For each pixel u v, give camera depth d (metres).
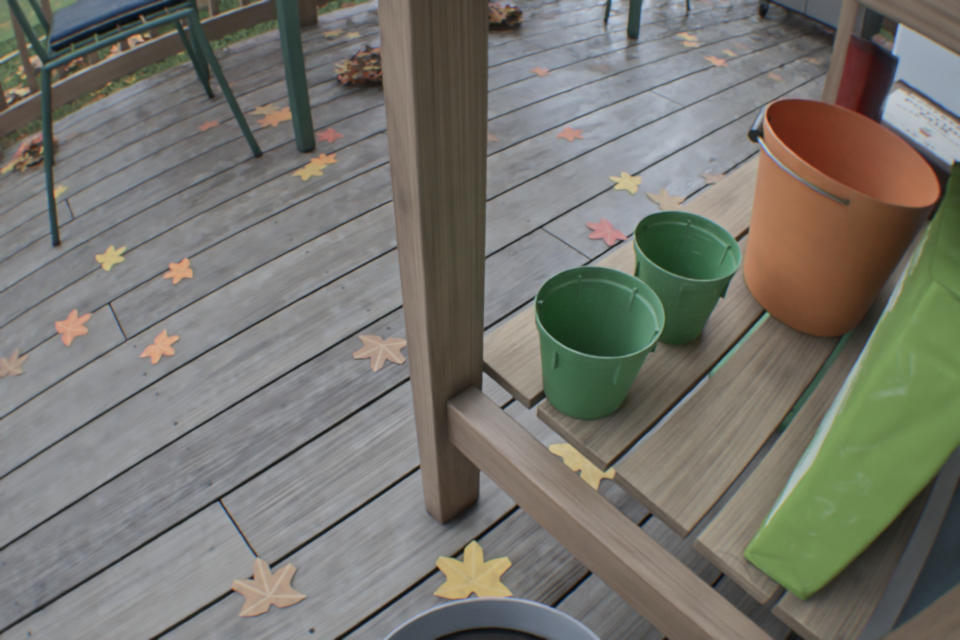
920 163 0.592
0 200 1.517
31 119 1.754
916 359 0.282
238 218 1.357
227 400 0.994
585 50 2.070
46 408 0.968
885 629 0.502
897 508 0.333
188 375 1.031
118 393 0.999
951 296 0.253
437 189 0.475
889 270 0.591
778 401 0.617
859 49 0.662
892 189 0.651
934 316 0.265
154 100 1.908
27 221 1.421
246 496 0.867
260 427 0.956
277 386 1.016
